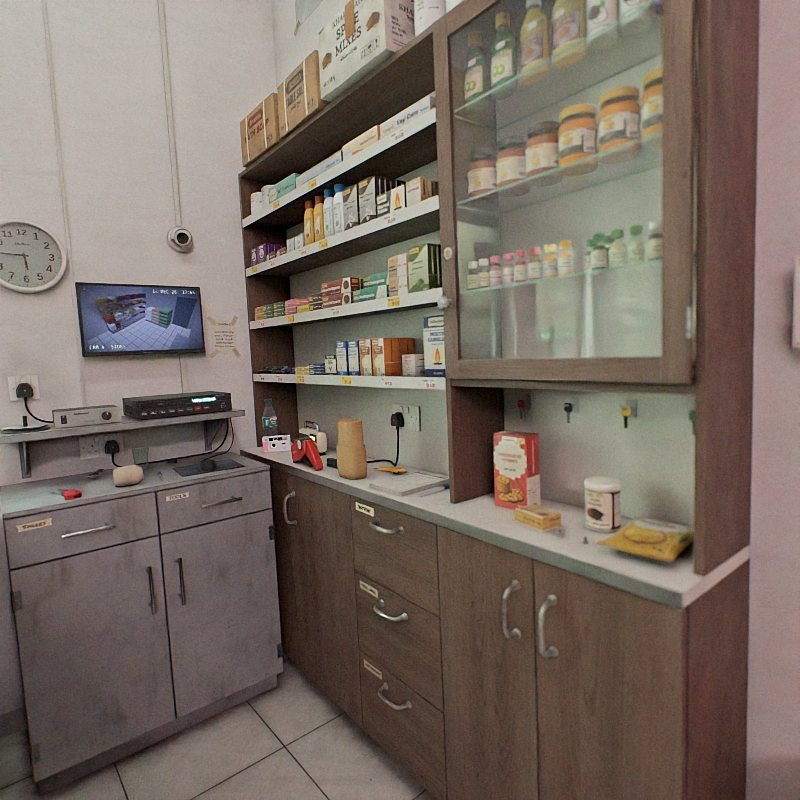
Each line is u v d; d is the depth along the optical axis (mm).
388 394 1895
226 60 2230
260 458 2144
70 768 1638
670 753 886
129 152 2017
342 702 1791
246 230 2279
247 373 2350
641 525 1034
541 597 1072
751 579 1032
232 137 2261
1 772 1693
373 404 1975
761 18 936
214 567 1843
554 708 1072
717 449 901
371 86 1527
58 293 1895
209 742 1785
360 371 1702
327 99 1631
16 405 1833
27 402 1852
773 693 1020
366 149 1522
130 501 1665
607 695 971
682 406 1091
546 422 1363
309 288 2276
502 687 1183
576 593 1004
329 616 1808
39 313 1862
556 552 1026
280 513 2051
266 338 2359
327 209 1754
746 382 971
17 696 1872
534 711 1115
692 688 880
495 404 1449
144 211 2059
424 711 1425
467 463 1390
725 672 971
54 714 1562
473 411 1396
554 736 1079
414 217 1438
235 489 1878
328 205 1750
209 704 1904
